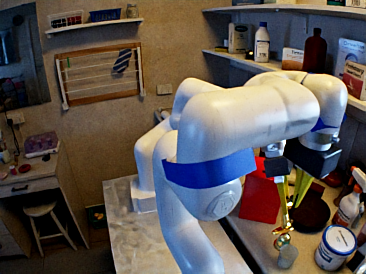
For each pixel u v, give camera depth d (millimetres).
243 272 620
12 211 1462
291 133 279
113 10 1218
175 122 641
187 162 251
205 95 242
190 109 241
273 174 535
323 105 316
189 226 446
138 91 1663
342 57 782
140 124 1799
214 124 226
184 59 1682
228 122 228
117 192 959
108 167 1869
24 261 1477
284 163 516
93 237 1777
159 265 654
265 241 714
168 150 333
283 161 517
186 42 1626
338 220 698
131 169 1953
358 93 642
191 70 1740
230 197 271
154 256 683
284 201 543
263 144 269
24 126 1471
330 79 313
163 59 1629
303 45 1067
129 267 644
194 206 268
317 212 791
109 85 1530
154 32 1517
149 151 763
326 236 584
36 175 1226
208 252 390
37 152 1381
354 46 720
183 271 388
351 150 906
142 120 1790
